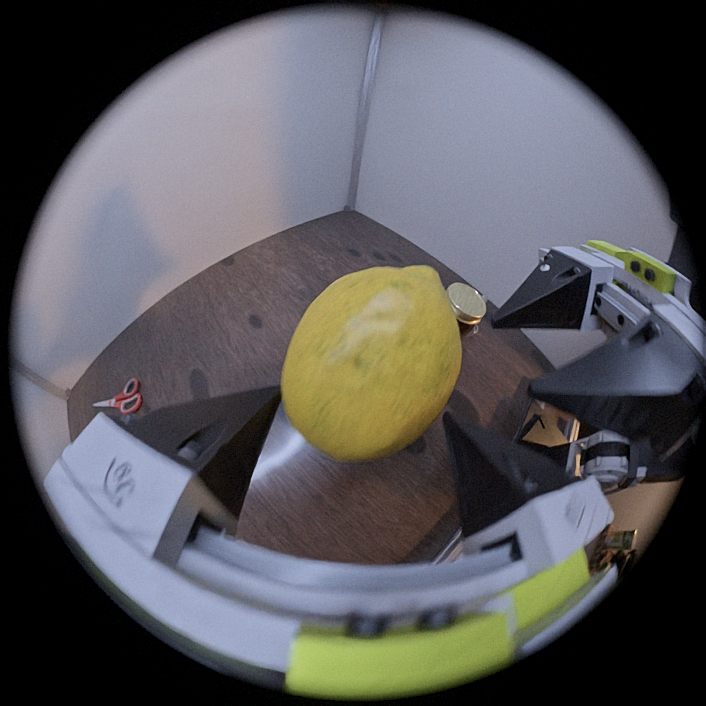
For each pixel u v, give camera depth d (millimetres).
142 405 259
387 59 169
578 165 134
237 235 447
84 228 110
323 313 66
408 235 578
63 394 167
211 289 409
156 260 310
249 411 64
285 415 306
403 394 59
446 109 233
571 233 238
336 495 257
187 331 349
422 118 285
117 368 276
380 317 59
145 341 321
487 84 127
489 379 382
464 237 452
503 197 310
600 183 119
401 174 446
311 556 204
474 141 260
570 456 197
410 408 60
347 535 228
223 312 382
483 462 59
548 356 434
